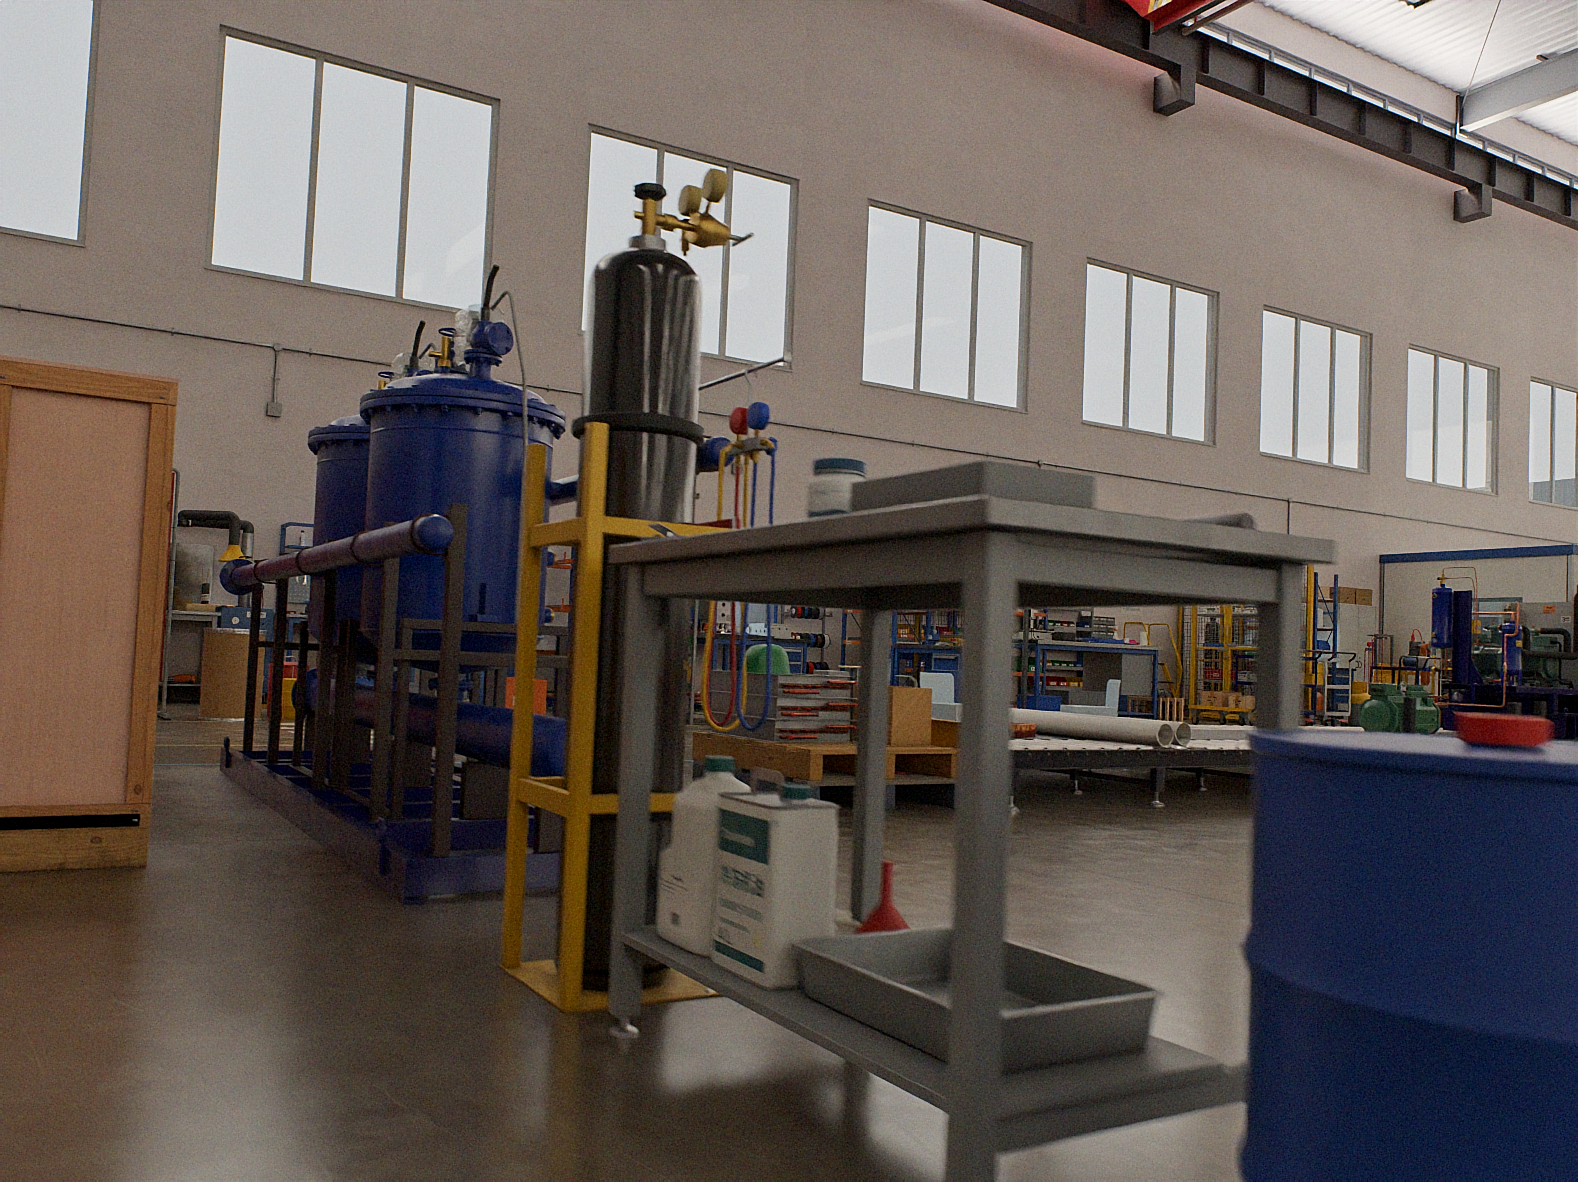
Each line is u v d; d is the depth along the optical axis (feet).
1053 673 55.911
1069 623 55.713
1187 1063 4.766
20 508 10.456
